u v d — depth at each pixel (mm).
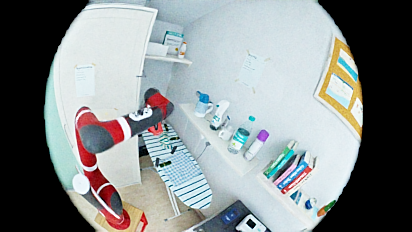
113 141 338
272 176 530
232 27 768
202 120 907
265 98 666
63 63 337
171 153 1064
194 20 1086
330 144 376
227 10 769
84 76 497
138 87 775
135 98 814
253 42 671
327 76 366
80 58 421
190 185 860
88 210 672
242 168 616
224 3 754
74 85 468
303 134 502
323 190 356
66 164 603
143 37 611
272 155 644
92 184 392
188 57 1204
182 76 1308
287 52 523
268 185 474
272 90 628
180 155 1092
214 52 932
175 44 1206
